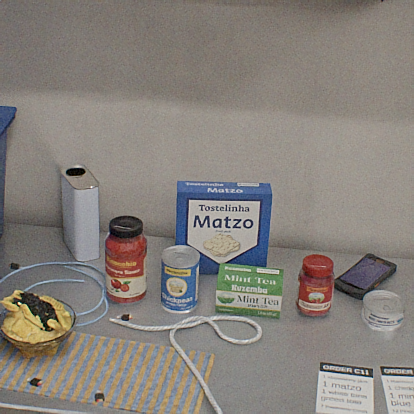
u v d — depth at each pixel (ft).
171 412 5.014
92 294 6.002
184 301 5.822
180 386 5.211
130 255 5.719
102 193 6.652
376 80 6.036
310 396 5.205
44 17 6.052
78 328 5.670
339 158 6.333
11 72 6.265
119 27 6.035
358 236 6.614
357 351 5.594
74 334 5.591
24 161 6.588
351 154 6.310
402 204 6.455
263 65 6.064
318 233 6.635
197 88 6.189
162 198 6.623
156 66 6.141
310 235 6.649
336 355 5.550
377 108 6.129
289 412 5.078
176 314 5.851
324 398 5.188
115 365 5.349
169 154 6.447
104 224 6.776
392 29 5.860
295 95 6.143
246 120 6.266
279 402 5.148
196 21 5.964
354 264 6.373
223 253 6.197
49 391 5.117
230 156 6.408
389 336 5.743
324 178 6.418
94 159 6.525
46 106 6.362
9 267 6.237
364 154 6.300
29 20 6.072
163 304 5.891
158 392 5.156
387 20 5.835
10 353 5.397
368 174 6.370
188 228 6.092
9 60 6.223
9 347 5.446
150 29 6.021
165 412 5.012
